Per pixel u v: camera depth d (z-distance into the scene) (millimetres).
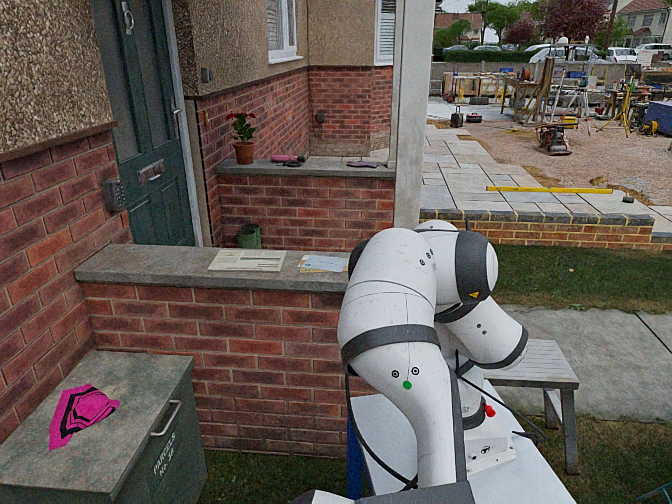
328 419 1949
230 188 3250
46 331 1609
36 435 1349
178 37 2690
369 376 504
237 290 1730
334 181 3163
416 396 473
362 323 493
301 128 6501
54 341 1651
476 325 842
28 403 1538
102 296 1796
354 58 6650
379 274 524
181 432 1637
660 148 8109
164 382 1561
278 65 4863
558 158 7406
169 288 1753
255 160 3349
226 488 1890
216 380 1919
